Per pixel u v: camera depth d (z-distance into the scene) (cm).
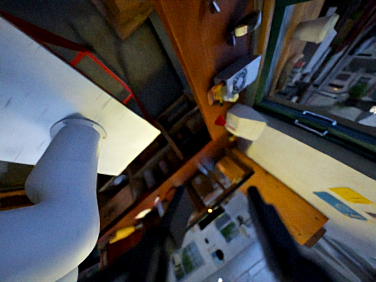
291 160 58.6
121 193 84.5
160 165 96.9
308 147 42.9
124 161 41.7
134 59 81.8
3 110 16.1
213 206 75.3
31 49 14.3
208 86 34.1
